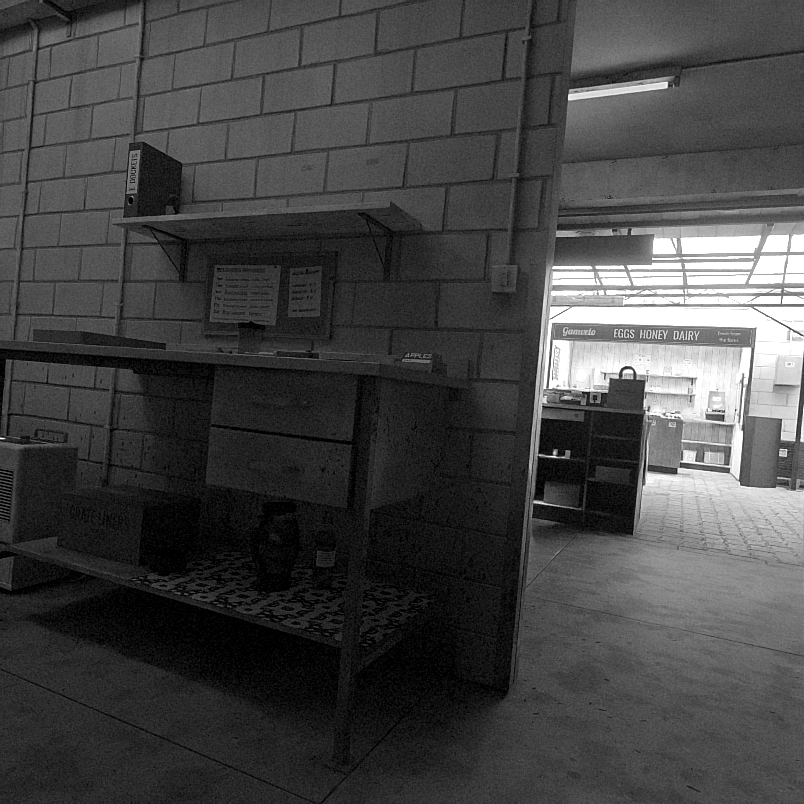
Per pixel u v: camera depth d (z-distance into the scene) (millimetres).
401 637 1595
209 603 1621
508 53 1830
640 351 11516
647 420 4762
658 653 2178
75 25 2658
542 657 2055
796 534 4938
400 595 1814
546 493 4639
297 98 2150
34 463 2230
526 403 1776
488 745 1497
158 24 2444
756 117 3268
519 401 1785
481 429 1840
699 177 3740
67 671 1683
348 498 1361
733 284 8979
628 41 2702
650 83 2937
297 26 2163
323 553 1779
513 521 1783
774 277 8761
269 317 2155
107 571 1806
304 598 1717
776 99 3072
